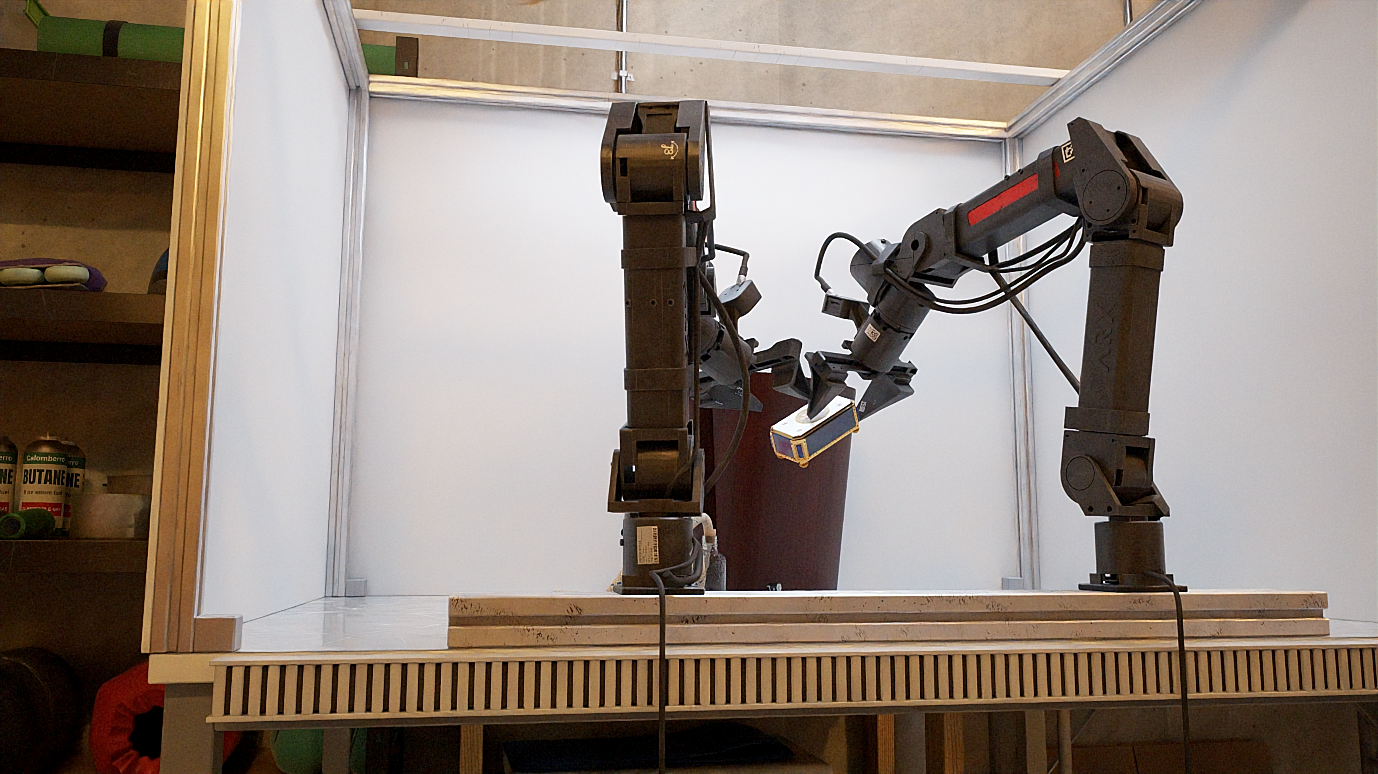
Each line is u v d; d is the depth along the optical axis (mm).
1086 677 932
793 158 2003
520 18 2489
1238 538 1436
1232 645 960
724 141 1983
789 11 2623
